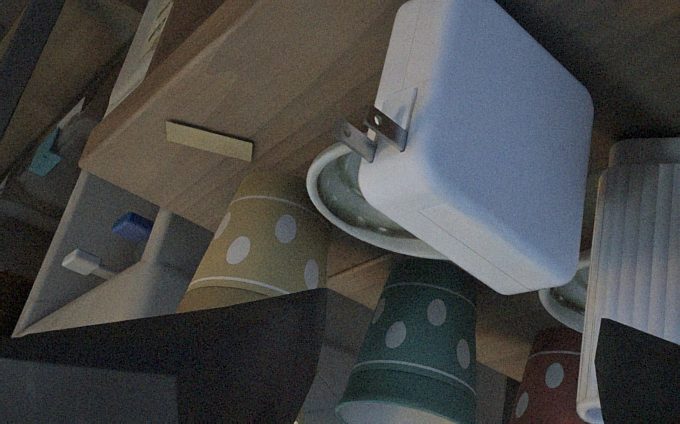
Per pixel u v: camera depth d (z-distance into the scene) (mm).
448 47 283
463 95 282
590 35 317
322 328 191
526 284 305
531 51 313
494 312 532
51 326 722
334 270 530
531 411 506
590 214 417
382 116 265
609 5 303
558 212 303
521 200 291
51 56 1406
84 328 129
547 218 298
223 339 131
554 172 307
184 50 401
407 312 473
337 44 350
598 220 345
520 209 289
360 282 537
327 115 393
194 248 625
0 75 1128
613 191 345
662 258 324
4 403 119
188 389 121
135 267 611
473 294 495
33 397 118
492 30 300
